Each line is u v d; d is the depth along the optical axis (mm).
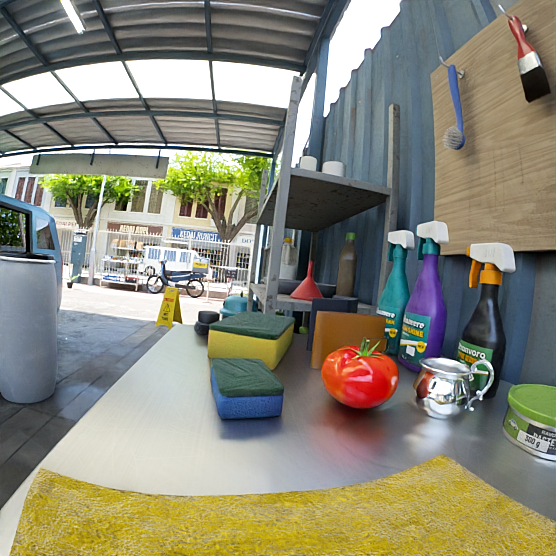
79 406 1410
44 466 117
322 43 1716
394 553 99
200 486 148
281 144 3852
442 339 420
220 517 120
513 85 362
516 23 271
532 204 361
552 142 305
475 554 85
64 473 120
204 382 319
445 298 598
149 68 2282
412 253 764
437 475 163
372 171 1085
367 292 1052
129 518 102
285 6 1575
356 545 107
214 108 3144
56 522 77
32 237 2251
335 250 1450
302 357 480
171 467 160
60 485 104
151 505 117
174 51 2085
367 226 1102
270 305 750
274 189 905
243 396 245
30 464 777
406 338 471
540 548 68
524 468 156
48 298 1366
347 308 526
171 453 176
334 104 1663
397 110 803
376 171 1049
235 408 243
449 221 579
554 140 300
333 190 844
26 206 2122
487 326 326
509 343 408
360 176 1143
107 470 138
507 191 415
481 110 460
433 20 588
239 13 1656
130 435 185
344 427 248
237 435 217
